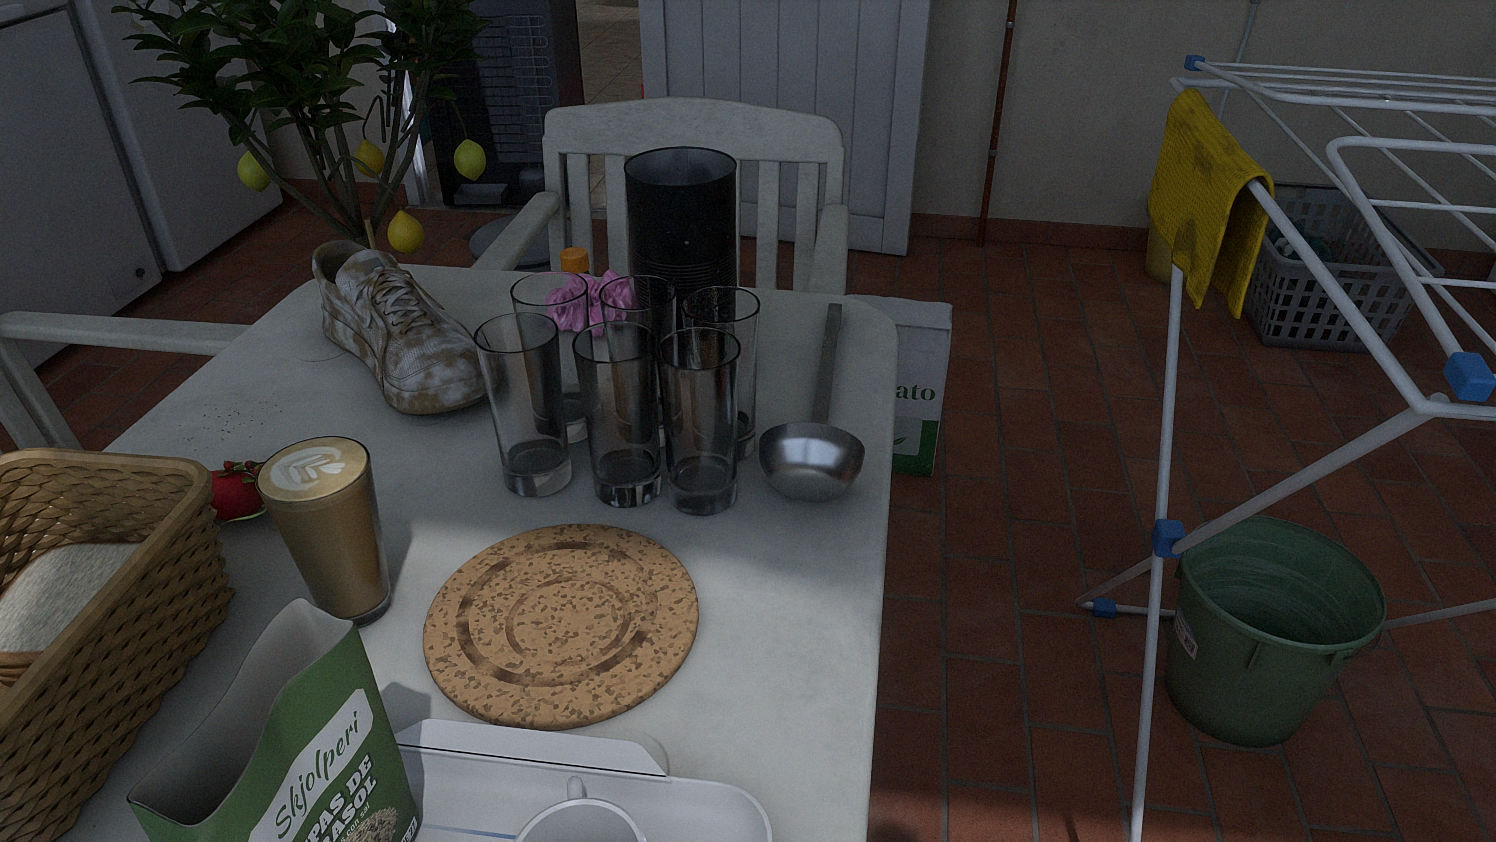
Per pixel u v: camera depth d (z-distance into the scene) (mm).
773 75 2720
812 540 739
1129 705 1512
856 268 2838
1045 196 2899
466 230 3088
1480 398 577
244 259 2921
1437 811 1344
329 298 963
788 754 579
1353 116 2624
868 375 938
